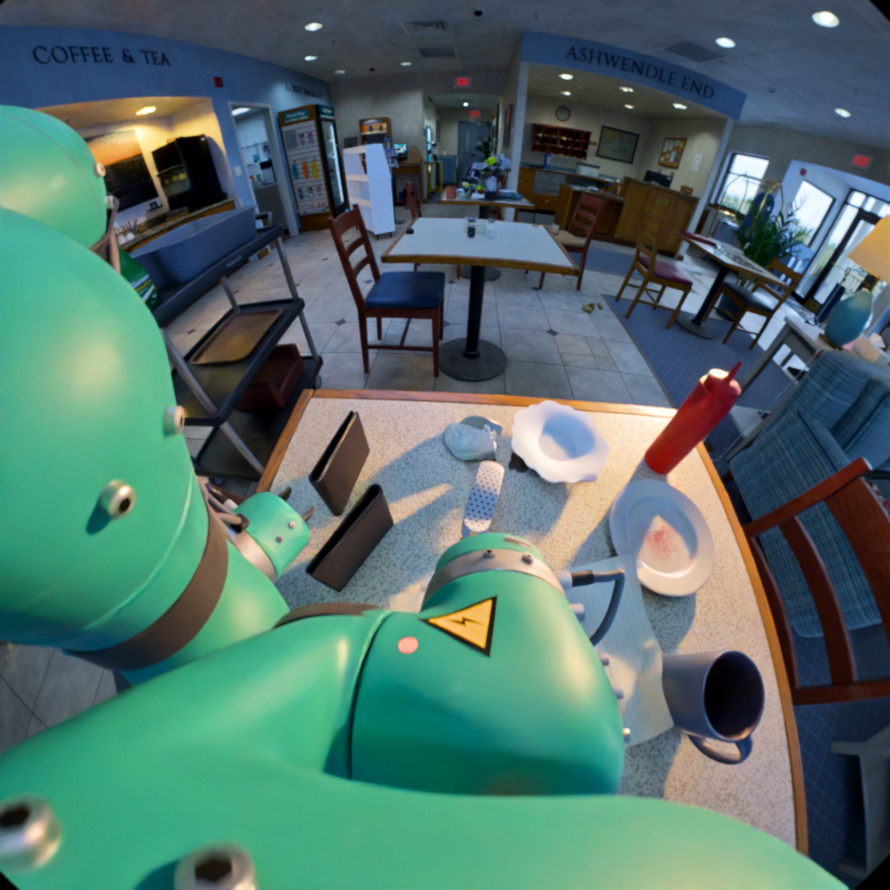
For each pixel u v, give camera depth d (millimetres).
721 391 271
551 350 1864
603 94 2801
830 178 1954
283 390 1283
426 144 5196
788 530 380
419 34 2052
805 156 1851
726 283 1937
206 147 2125
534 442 427
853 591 423
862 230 2395
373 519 300
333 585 282
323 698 59
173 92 1364
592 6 1134
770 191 2425
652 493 363
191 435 1422
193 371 969
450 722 55
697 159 2791
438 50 2567
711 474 394
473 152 7033
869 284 2085
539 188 4734
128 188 1751
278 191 3700
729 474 1107
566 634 80
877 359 631
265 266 3196
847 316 611
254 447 1173
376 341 1927
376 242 3519
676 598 284
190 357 1034
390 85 3718
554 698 56
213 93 1756
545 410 455
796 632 595
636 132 3776
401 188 5396
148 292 553
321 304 2333
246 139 4361
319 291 2518
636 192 3237
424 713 58
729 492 1161
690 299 2697
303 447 438
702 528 322
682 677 181
